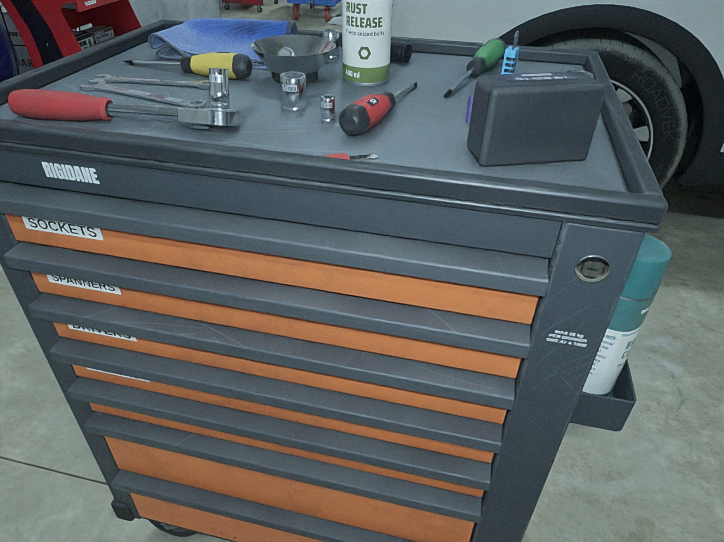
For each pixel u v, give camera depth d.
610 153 0.532
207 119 0.542
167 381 0.680
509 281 0.467
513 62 0.705
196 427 0.770
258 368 0.657
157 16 4.737
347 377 0.593
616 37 1.755
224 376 0.673
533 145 0.493
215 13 5.203
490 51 0.736
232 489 0.853
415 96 0.663
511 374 0.563
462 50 0.816
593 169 0.502
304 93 0.607
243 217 0.535
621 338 0.619
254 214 0.524
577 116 0.483
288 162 0.472
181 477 0.870
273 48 0.717
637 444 1.363
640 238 0.442
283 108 0.615
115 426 0.796
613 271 0.465
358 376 0.588
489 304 0.516
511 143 0.488
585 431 1.392
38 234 0.609
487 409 0.603
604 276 0.468
